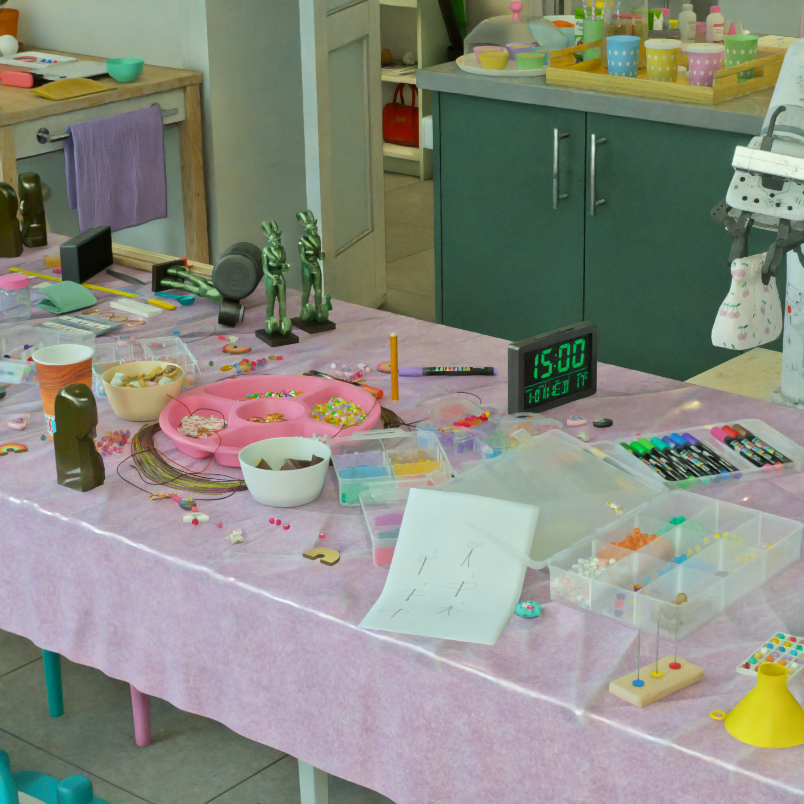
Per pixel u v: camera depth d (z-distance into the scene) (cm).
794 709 176.3
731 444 242.9
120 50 516.3
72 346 252.8
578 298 404.5
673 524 219.0
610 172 390.1
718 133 371.0
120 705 337.8
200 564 214.6
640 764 179.3
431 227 639.7
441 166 418.9
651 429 251.3
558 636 196.4
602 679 187.7
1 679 347.7
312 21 488.3
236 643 213.0
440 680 193.8
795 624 197.9
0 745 325.6
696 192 378.0
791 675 186.4
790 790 168.7
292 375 265.1
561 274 405.7
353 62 521.0
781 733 175.0
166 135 513.9
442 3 672.9
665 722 179.6
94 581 227.7
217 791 310.5
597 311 402.2
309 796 295.5
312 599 205.6
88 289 316.6
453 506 209.5
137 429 255.0
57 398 232.6
